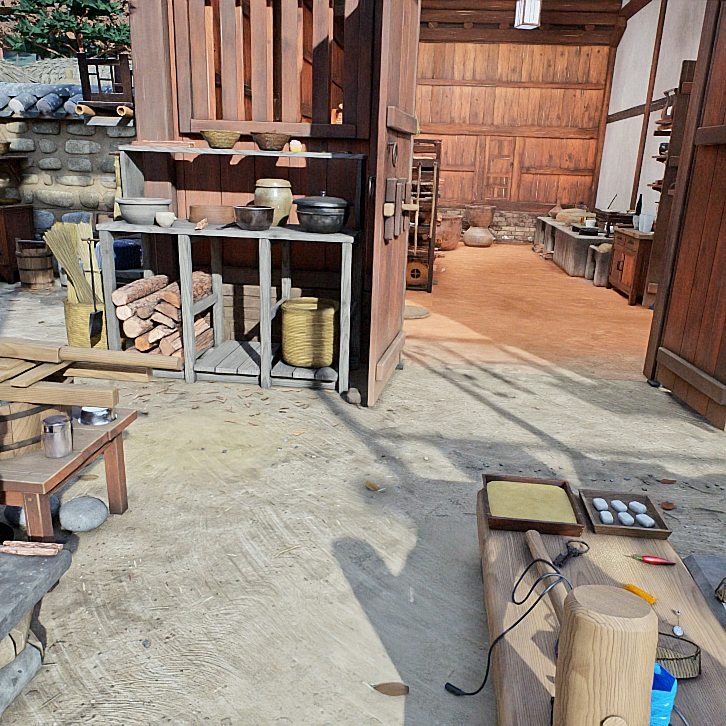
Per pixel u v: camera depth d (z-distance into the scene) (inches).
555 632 51.63
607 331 184.28
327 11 127.85
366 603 66.10
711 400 115.66
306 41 272.52
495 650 50.75
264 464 95.52
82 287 133.72
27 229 224.01
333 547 75.53
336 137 132.89
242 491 87.49
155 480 89.55
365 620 63.63
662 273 137.58
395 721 52.19
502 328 183.03
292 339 125.33
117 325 127.78
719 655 49.83
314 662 58.03
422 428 110.91
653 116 284.14
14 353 66.62
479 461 99.22
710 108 119.80
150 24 129.75
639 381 140.75
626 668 34.57
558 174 380.01
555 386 135.32
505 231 391.08
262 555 73.47
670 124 222.49
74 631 60.66
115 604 64.52
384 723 51.96
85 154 219.66
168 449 99.20
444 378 137.70
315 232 120.01
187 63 132.49
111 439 73.20
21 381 62.42
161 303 124.70
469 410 120.01
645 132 291.73
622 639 34.45
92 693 53.77
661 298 137.17
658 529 64.92
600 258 253.33
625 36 338.38
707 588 64.82
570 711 35.97
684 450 106.10
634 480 95.00
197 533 77.28
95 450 70.16
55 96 215.59
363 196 129.99
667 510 86.82
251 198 140.87
